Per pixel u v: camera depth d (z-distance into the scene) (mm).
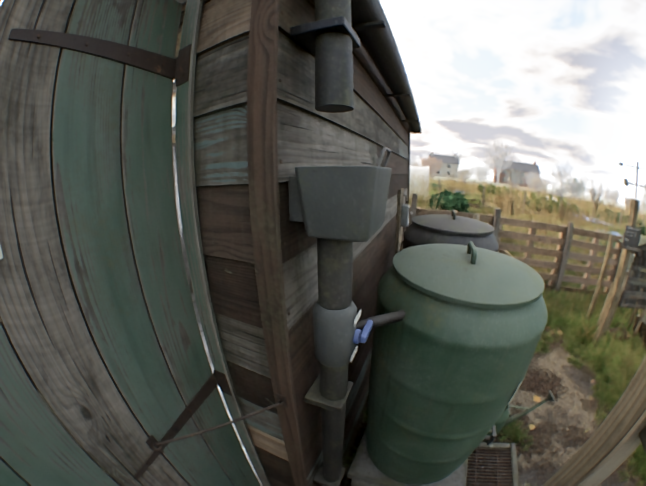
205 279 507
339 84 372
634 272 1371
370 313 1271
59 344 219
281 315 442
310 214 404
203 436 534
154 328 424
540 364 1704
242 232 441
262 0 287
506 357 499
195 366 540
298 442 565
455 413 575
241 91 363
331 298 485
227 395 622
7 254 148
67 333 236
